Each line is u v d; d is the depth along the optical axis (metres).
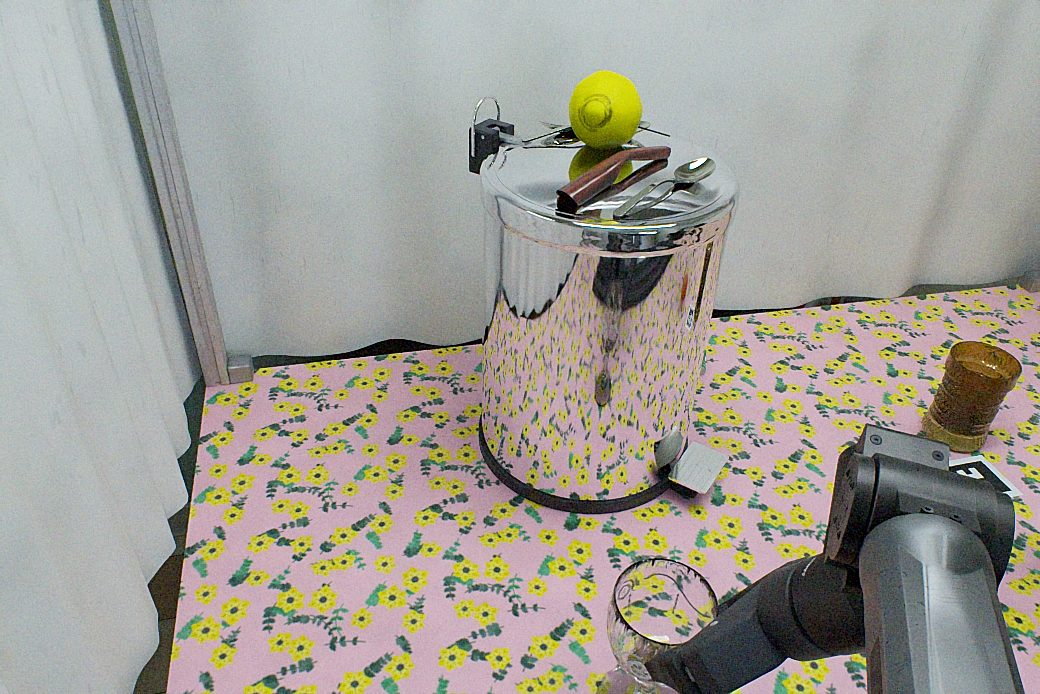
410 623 0.763
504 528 0.864
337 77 0.908
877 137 1.135
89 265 0.680
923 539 0.344
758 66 1.028
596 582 0.809
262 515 0.867
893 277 1.266
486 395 0.900
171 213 0.901
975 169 1.208
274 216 0.977
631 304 0.730
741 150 1.094
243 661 0.724
